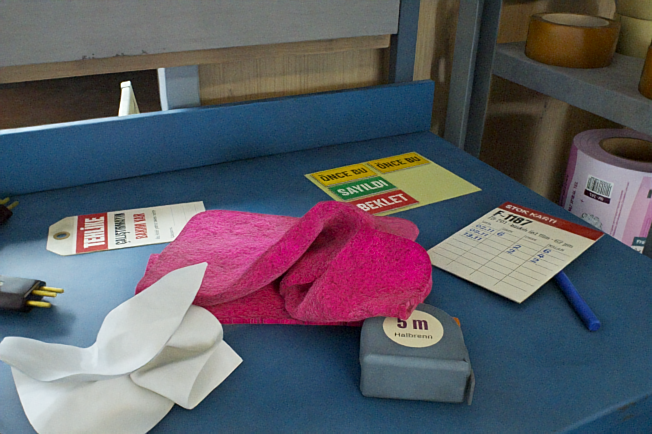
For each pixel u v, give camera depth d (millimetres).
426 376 395
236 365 433
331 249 480
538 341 466
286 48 720
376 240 443
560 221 607
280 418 393
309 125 775
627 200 723
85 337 458
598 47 740
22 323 470
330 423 390
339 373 431
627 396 417
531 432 387
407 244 450
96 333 462
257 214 623
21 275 526
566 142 1104
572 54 745
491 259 554
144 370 405
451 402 406
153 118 684
